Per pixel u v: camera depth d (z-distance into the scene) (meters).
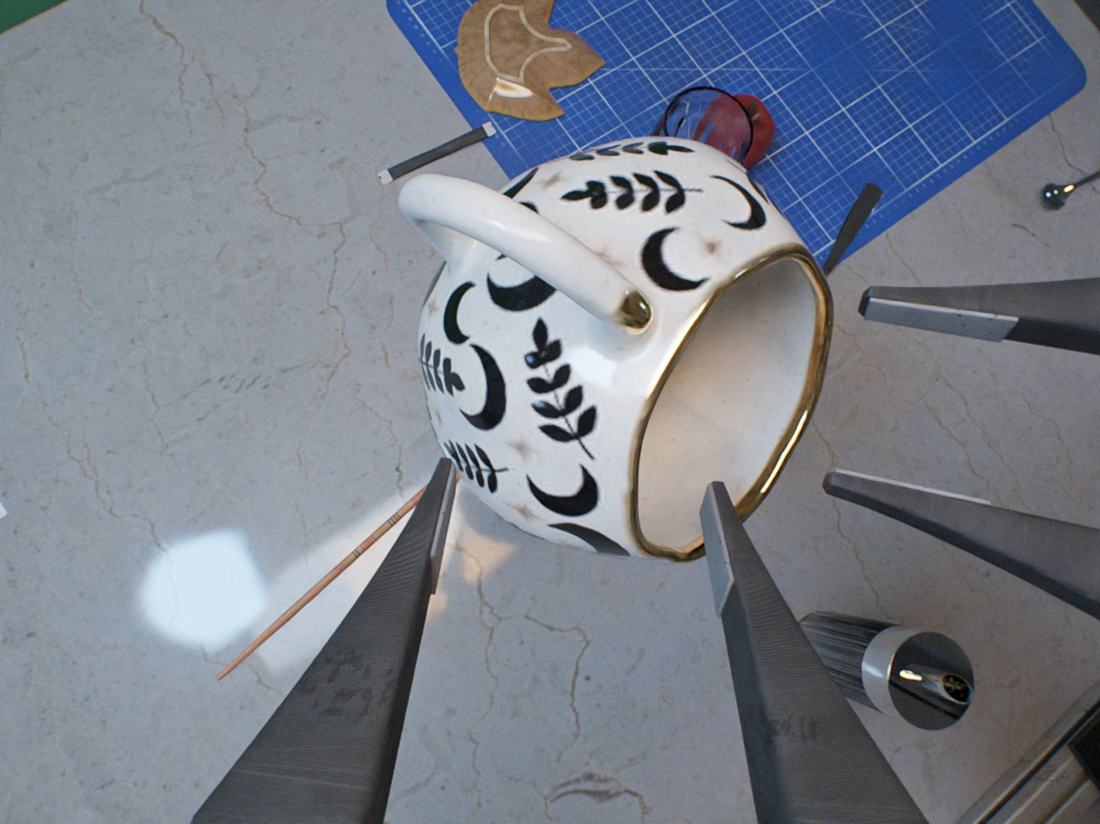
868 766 0.136
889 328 0.648
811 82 0.682
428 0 0.646
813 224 0.654
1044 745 0.587
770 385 0.242
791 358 0.230
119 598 0.528
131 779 0.507
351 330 0.585
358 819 0.120
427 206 0.138
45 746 0.504
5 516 0.527
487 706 0.547
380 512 0.563
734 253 0.163
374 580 0.163
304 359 0.576
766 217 0.176
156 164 0.589
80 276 0.565
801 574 0.597
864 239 0.659
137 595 0.530
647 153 0.179
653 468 0.260
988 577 0.618
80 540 0.531
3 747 0.500
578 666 0.561
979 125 0.699
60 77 0.592
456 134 0.628
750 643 0.160
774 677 0.151
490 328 0.169
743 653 0.162
